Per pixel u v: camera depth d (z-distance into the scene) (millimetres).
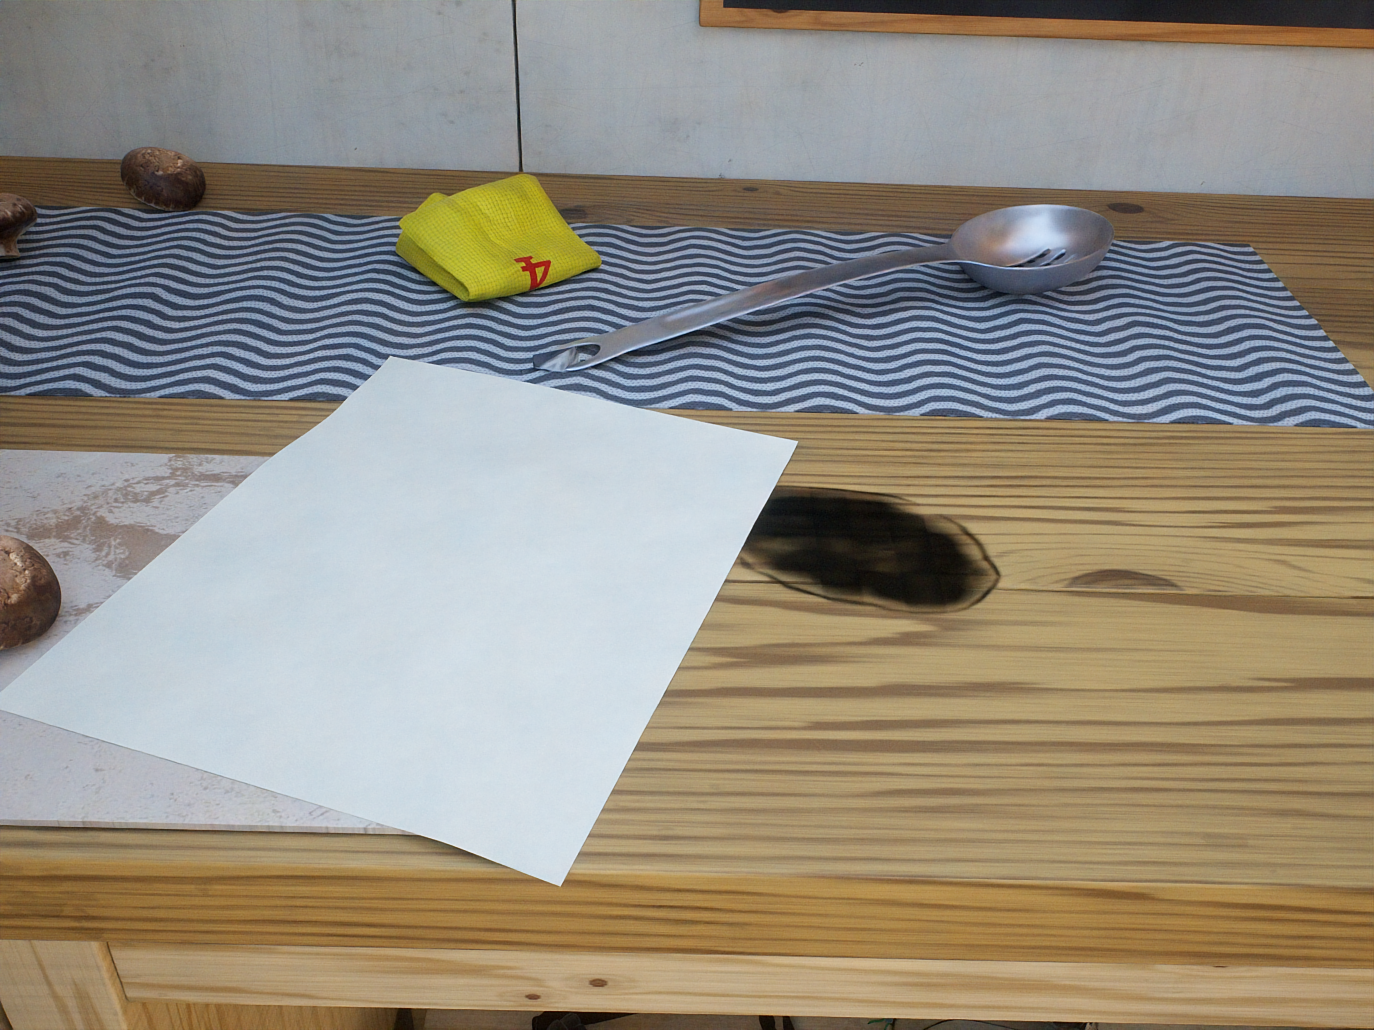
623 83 875
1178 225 863
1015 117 887
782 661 496
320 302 727
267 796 428
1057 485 602
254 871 413
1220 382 685
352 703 464
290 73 872
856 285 768
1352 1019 514
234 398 641
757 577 539
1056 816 437
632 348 679
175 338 689
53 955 485
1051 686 489
